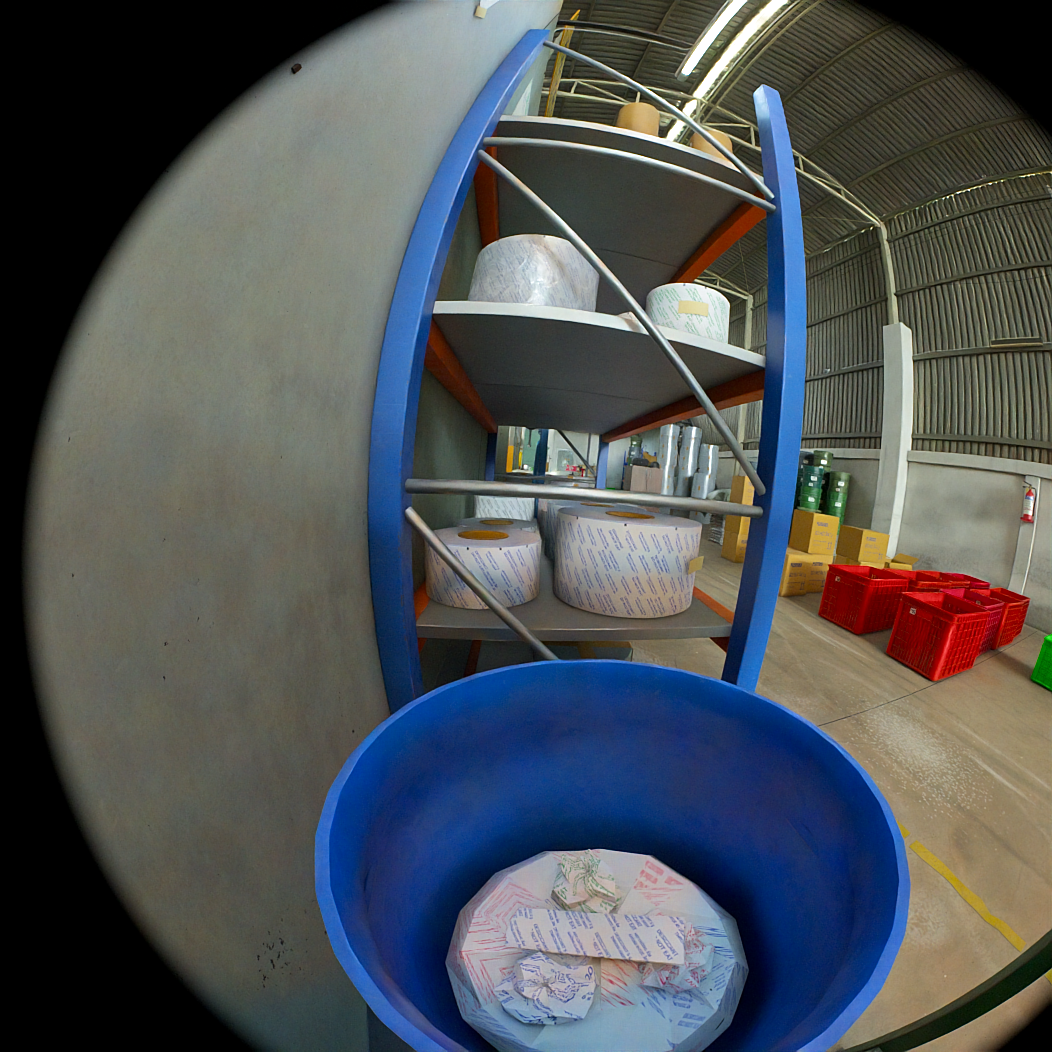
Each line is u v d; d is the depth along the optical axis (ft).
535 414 3.984
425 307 1.083
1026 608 7.100
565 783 1.292
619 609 1.908
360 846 0.442
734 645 1.915
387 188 0.595
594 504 3.338
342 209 0.455
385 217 0.687
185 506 0.301
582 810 1.350
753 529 1.789
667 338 1.493
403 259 0.960
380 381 1.088
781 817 0.946
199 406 0.288
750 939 0.911
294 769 0.595
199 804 0.229
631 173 1.443
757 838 1.029
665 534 1.857
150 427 0.179
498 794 1.148
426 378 1.721
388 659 1.352
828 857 0.708
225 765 0.343
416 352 1.125
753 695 0.966
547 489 1.428
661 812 1.313
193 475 0.312
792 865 0.856
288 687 0.646
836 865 0.658
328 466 0.855
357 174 0.413
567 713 1.133
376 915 0.489
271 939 0.214
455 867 0.998
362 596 1.187
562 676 1.069
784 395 1.533
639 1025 0.483
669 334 1.489
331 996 0.246
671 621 1.947
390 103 0.279
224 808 0.294
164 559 0.255
